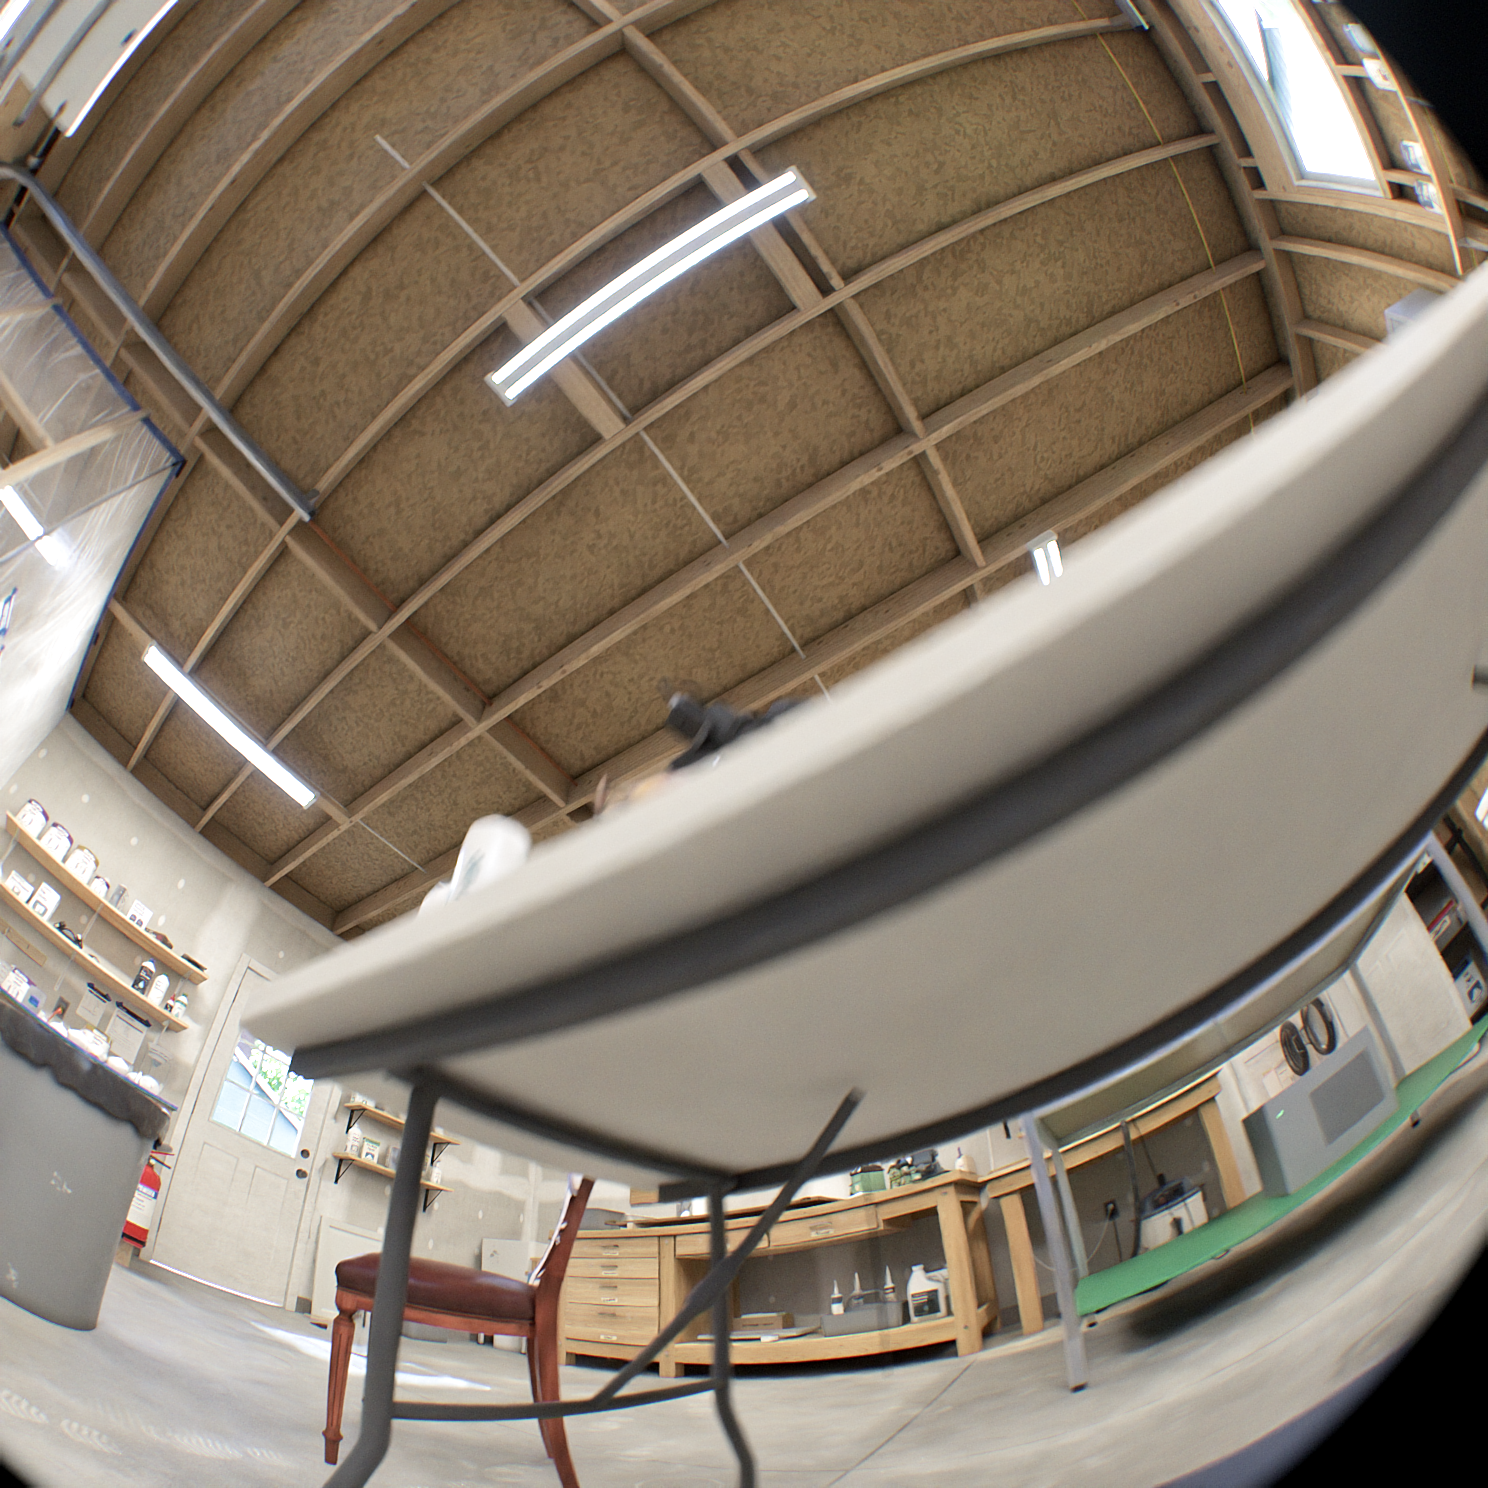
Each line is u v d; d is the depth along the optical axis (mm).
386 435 2063
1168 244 1373
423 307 1779
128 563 2155
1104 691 224
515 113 1331
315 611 2511
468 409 2023
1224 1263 786
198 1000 2648
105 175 1118
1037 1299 1330
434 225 1594
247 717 2873
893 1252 2221
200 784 3194
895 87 1227
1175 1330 522
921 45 1085
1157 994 444
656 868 286
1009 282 1645
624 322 1847
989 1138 2401
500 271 1720
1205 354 1630
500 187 1527
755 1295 2410
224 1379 543
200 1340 735
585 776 3039
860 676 2713
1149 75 853
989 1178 1860
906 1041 429
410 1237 334
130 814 2802
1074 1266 1577
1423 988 785
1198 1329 442
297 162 1352
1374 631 190
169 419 1908
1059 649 212
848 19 1059
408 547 2347
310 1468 304
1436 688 210
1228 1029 1126
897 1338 1460
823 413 2028
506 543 2349
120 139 1026
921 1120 601
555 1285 849
